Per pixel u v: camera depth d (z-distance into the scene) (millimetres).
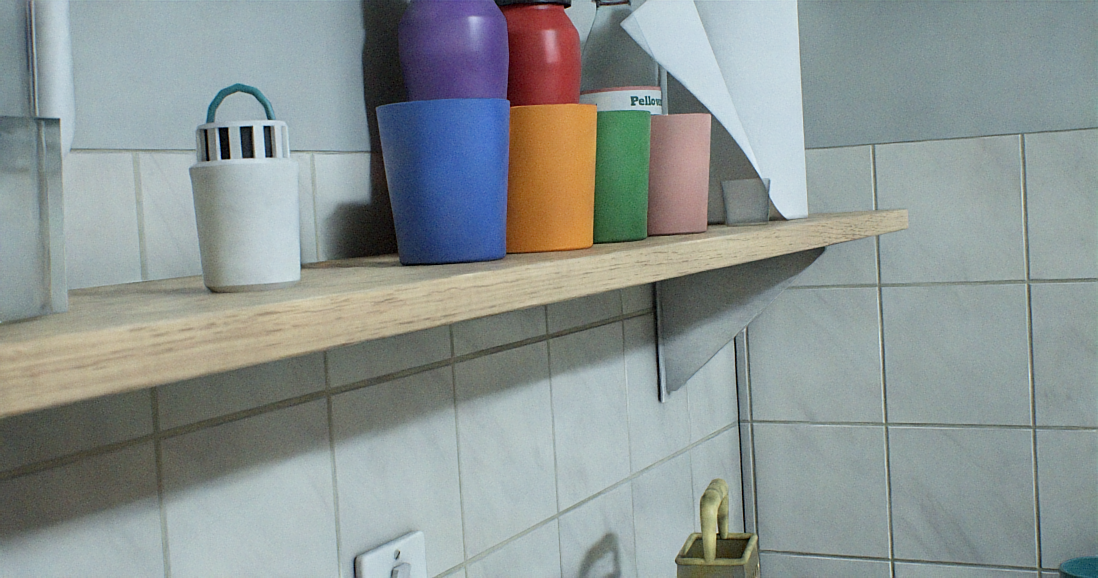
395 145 692
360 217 897
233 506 778
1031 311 1396
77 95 682
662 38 1124
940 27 1414
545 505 1119
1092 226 1363
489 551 1038
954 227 1424
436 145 683
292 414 828
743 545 1148
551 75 966
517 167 769
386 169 706
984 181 1407
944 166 1423
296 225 561
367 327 516
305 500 837
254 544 793
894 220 1292
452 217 688
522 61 962
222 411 772
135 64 719
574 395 1173
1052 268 1383
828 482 1505
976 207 1412
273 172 547
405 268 675
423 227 691
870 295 1468
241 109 794
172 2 745
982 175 1407
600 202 857
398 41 893
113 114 704
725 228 1037
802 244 1023
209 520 760
